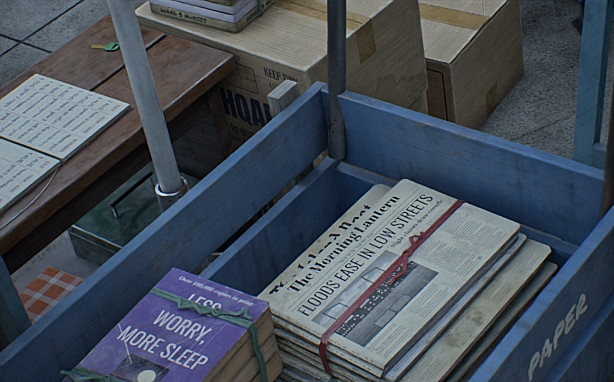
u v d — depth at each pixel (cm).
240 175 171.7
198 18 220.1
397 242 167.5
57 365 153.8
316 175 186.7
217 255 211.3
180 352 147.4
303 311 159.8
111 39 221.5
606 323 156.7
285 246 184.7
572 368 151.9
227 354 146.6
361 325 156.5
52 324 151.2
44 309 218.6
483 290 162.5
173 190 188.5
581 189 159.8
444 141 170.5
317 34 213.1
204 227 168.7
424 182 177.9
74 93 207.9
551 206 164.9
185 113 210.4
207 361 145.7
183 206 164.4
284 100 178.1
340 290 161.9
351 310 158.5
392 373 152.0
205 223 168.6
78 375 146.9
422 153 174.7
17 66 306.4
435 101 251.5
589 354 155.0
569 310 146.3
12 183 190.9
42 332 150.2
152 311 153.5
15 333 165.4
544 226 167.8
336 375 158.2
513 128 259.3
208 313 151.6
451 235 167.0
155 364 146.5
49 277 224.8
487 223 167.8
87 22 318.1
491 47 256.8
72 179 191.1
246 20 217.7
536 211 167.1
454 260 163.2
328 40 176.1
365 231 170.1
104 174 199.3
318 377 160.9
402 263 164.2
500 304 160.1
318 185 187.1
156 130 181.9
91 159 194.4
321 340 155.8
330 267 165.5
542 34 284.6
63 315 152.2
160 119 181.5
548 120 259.7
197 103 212.1
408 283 161.1
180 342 148.7
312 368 161.1
